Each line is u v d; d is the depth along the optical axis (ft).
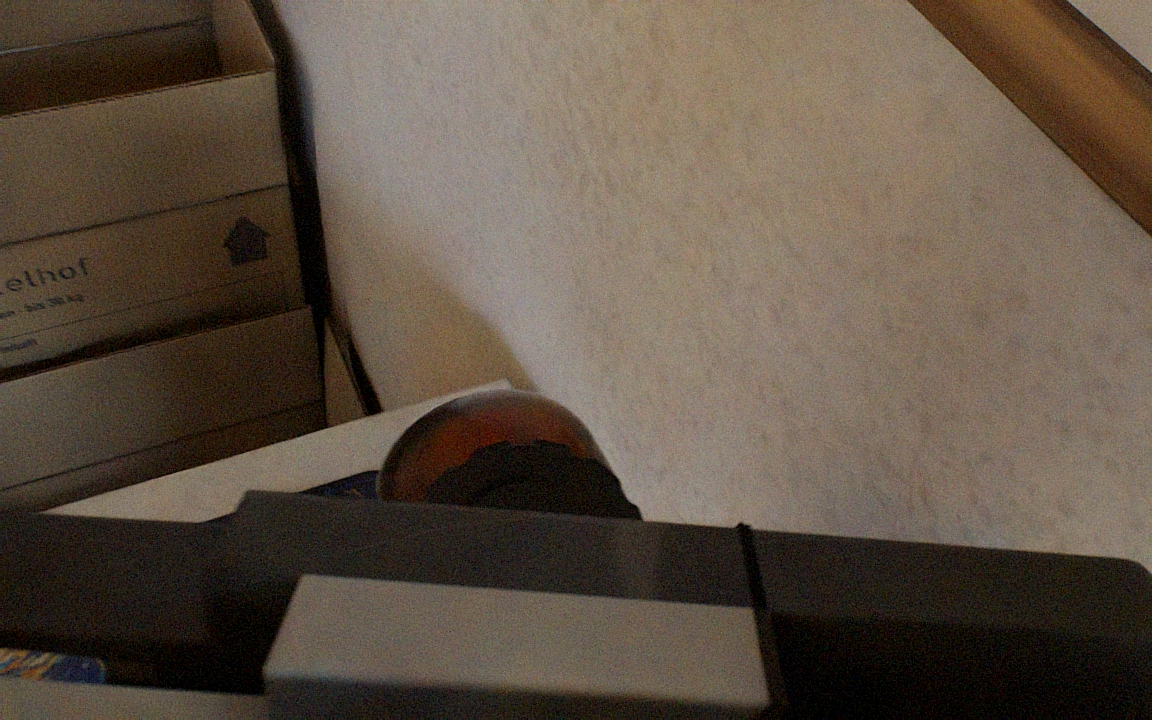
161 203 3.346
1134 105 0.589
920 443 0.936
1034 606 0.174
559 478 0.429
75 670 1.485
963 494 0.901
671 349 1.365
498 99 1.712
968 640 0.169
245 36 3.489
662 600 0.165
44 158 2.995
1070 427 0.767
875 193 0.898
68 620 0.169
